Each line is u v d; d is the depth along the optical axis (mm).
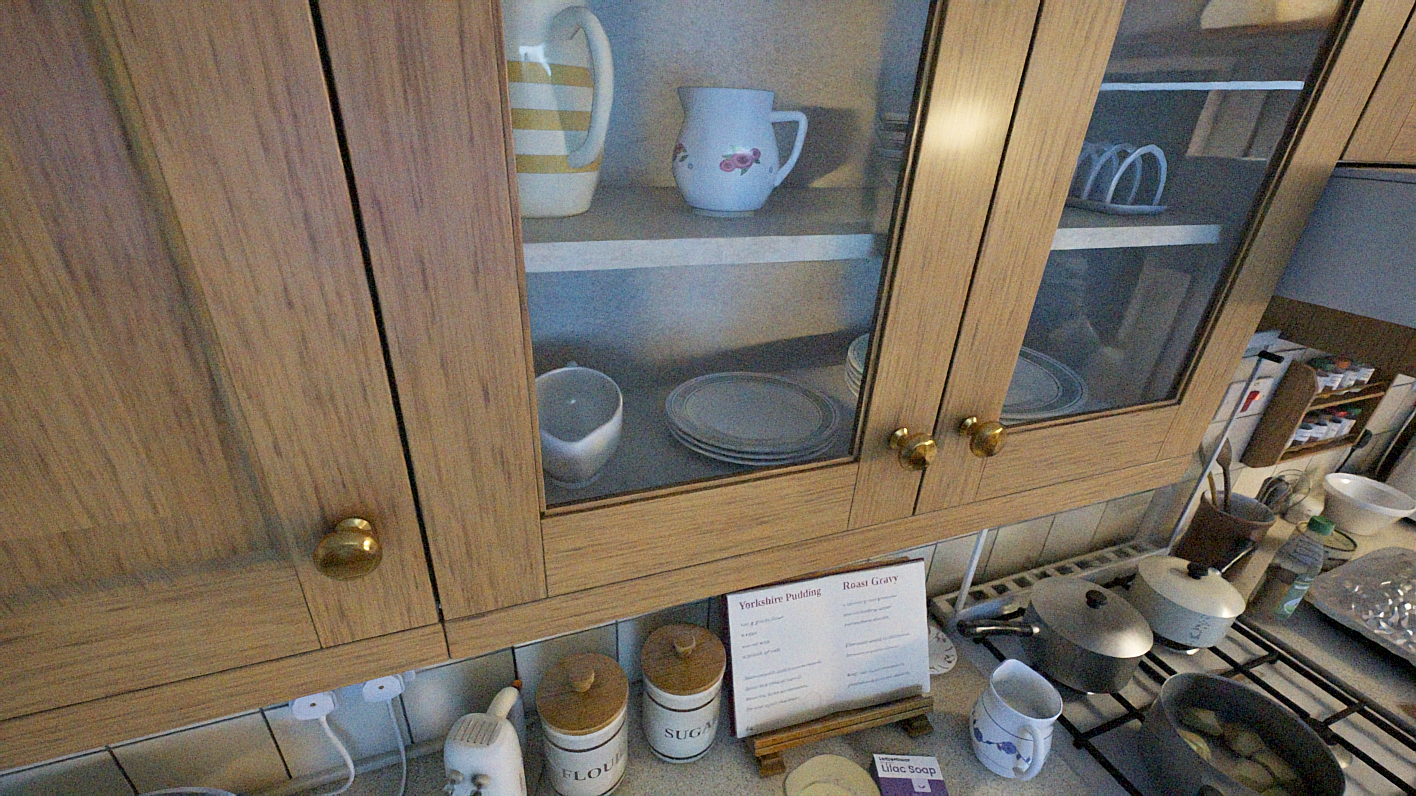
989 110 390
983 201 420
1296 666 1078
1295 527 1374
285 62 256
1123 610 1012
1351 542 1328
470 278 320
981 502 579
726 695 978
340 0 253
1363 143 544
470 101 286
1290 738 857
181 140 255
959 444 526
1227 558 1186
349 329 310
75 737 355
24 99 235
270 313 294
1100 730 942
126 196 262
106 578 328
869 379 460
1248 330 610
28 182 245
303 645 381
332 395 321
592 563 436
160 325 286
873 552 552
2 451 281
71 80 240
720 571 490
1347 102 512
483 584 410
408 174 290
